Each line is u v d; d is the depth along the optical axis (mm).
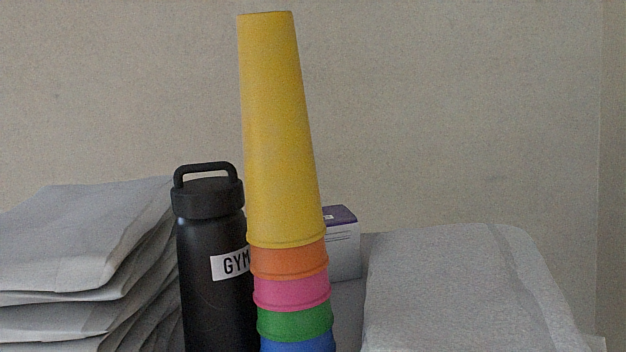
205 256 516
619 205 1318
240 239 529
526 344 473
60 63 1433
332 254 707
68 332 466
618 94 1285
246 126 459
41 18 1411
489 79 1386
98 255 487
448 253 651
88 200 646
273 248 464
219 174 1476
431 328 495
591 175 1425
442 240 685
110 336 503
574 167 1423
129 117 1455
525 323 498
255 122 451
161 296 613
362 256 791
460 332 493
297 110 454
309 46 1392
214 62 1412
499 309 522
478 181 1444
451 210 1465
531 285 561
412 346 465
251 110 451
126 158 1480
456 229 715
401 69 1392
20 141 1485
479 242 673
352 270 718
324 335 496
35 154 1490
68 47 1423
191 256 519
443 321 509
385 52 1385
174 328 637
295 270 470
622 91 1265
